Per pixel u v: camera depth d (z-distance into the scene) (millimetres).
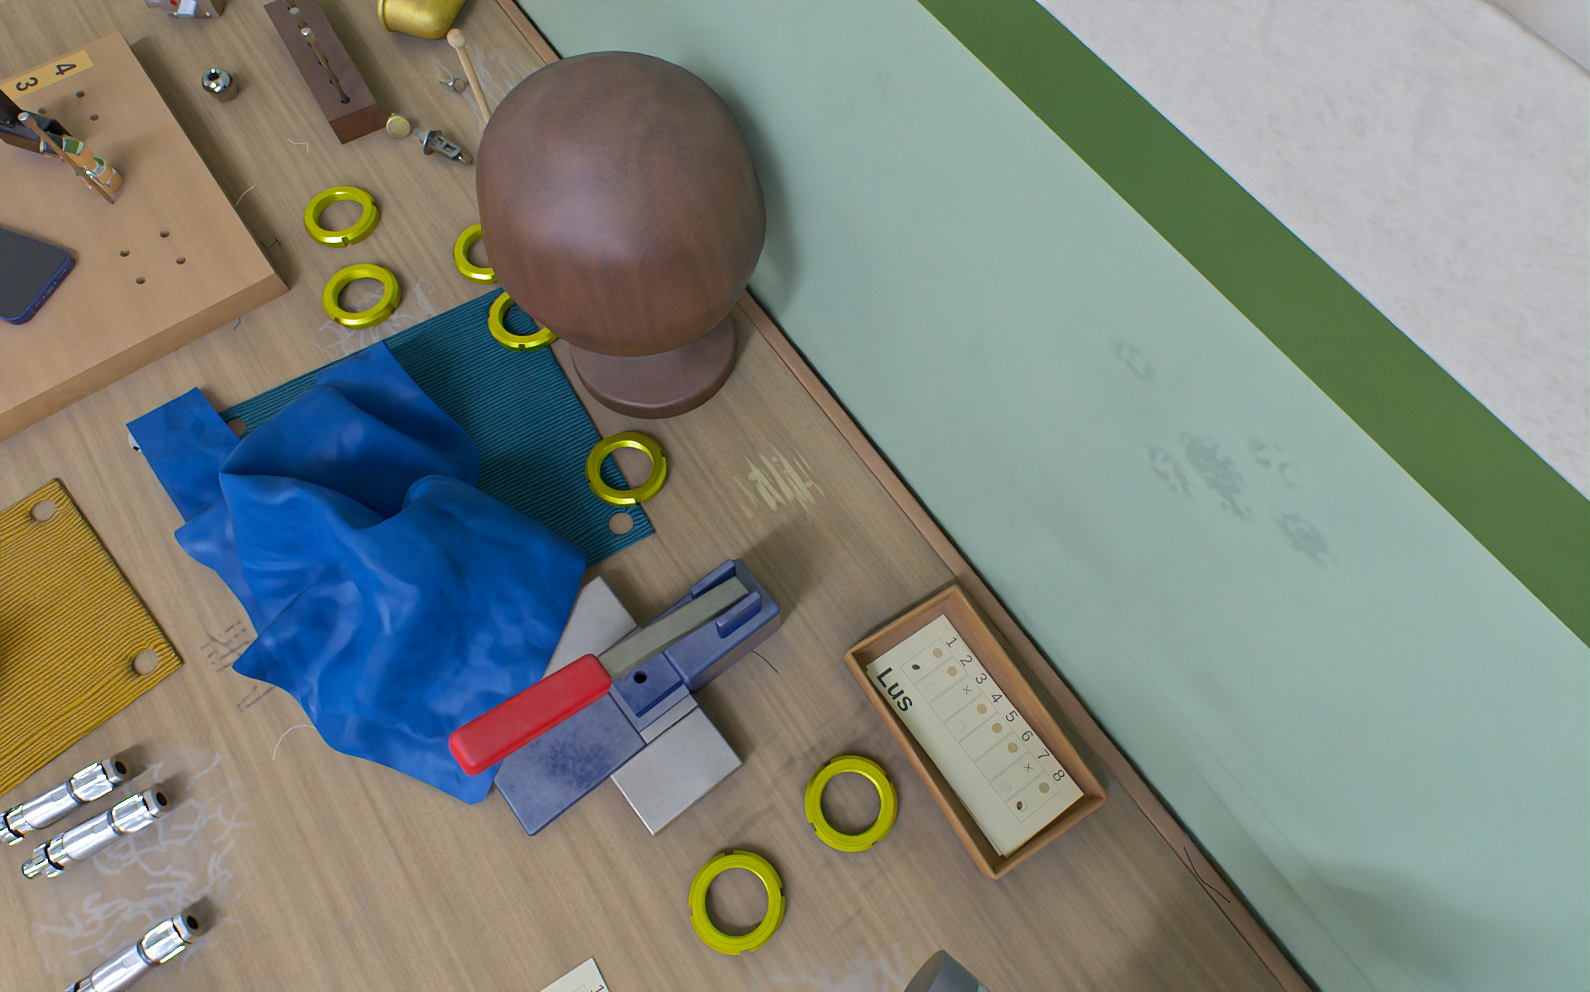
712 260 458
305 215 664
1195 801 501
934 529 590
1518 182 193
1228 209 261
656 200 425
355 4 760
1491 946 346
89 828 492
